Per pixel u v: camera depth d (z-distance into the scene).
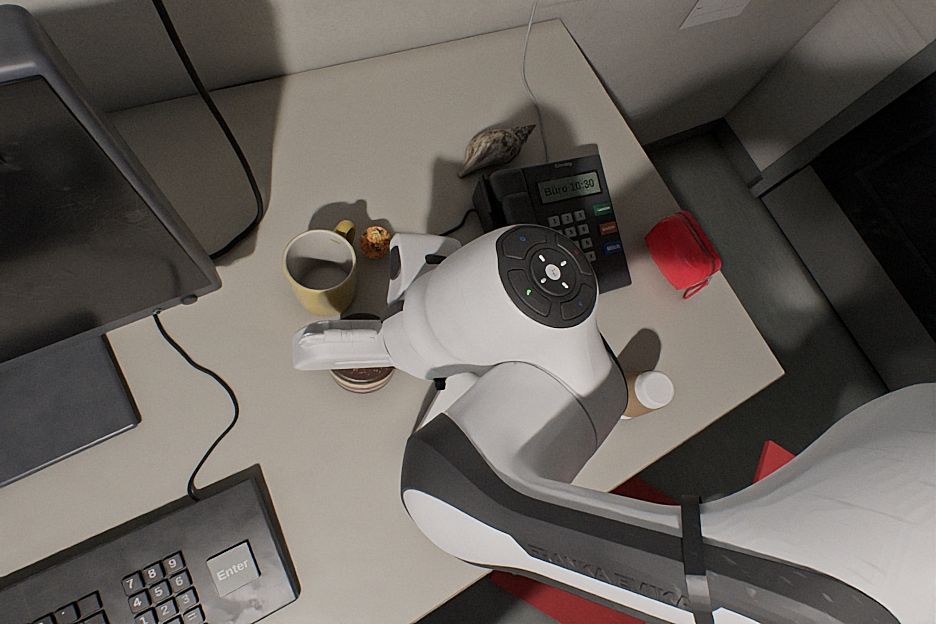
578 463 0.308
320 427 0.574
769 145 1.773
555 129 0.802
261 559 0.504
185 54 0.425
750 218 1.864
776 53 1.554
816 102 1.582
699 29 1.177
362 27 0.701
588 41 1.001
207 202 0.623
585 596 0.238
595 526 0.217
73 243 0.338
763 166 1.824
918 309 1.569
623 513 0.217
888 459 0.179
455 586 0.557
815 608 0.165
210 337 0.575
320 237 0.560
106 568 0.466
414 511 0.286
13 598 0.443
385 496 0.568
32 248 0.323
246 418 0.558
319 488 0.554
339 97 0.719
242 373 0.571
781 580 0.172
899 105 1.402
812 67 1.552
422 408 0.610
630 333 0.717
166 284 0.444
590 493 0.233
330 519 0.547
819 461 0.193
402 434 0.594
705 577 0.182
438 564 0.560
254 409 0.562
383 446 0.585
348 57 0.739
